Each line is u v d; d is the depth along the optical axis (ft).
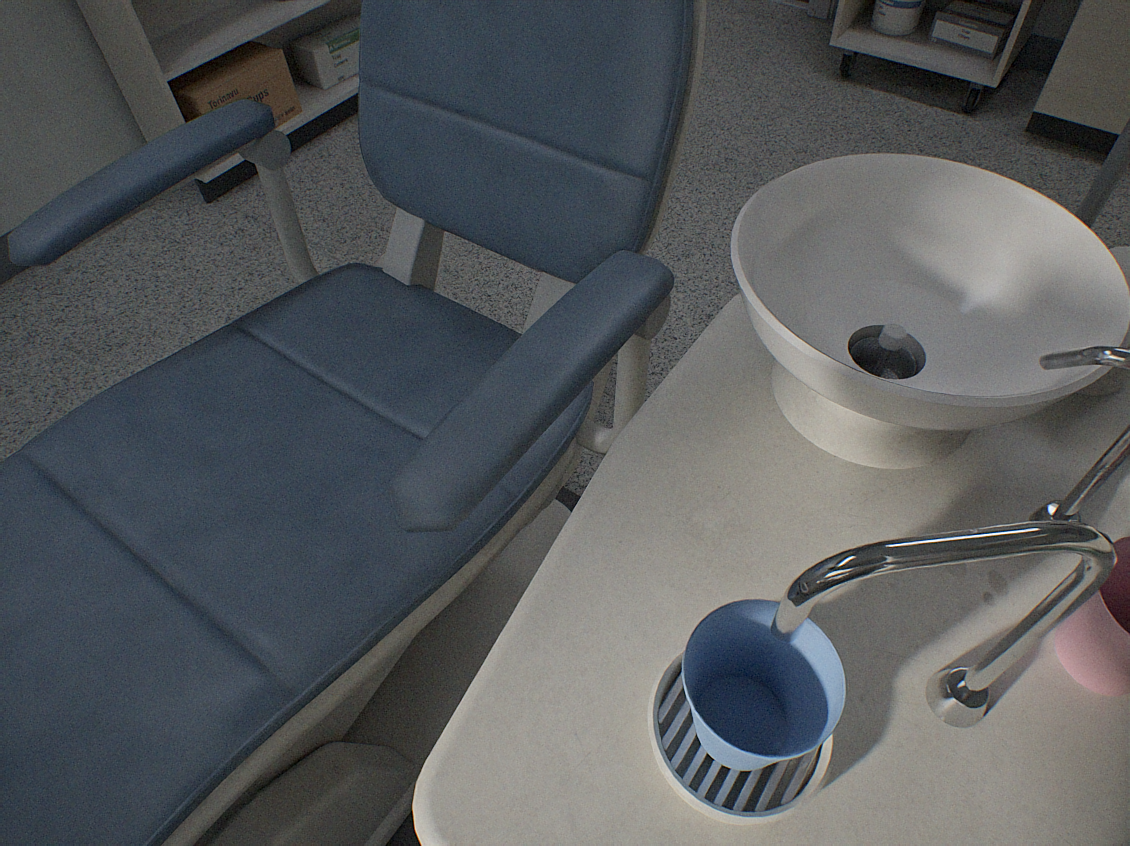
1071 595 0.942
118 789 1.911
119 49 5.679
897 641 1.363
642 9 2.383
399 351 3.140
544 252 2.976
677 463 1.637
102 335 5.558
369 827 3.073
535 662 1.364
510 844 1.175
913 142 6.838
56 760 1.981
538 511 3.322
